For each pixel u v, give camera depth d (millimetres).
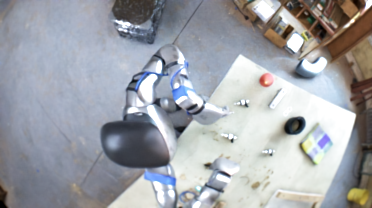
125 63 1416
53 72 1047
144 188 282
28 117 544
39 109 692
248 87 704
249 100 663
